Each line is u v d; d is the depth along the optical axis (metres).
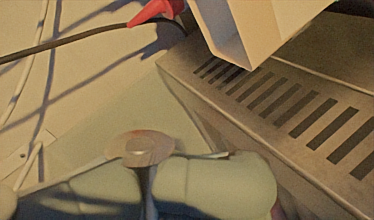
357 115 0.186
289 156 0.187
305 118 0.203
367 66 0.210
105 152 0.058
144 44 0.406
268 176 0.054
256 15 0.172
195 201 0.053
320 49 0.246
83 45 0.365
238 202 0.052
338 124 0.187
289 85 0.233
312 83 0.223
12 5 0.310
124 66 0.406
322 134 0.187
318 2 0.192
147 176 0.054
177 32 0.423
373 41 0.225
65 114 0.395
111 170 0.052
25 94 0.357
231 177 0.053
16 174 0.399
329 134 0.185
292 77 0.238
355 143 0.173
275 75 0.249
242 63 0.204
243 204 0.052
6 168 0.384
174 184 0.054
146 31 0.398
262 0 0.170
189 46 0.360
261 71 0.262
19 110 0.363
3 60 0.203
